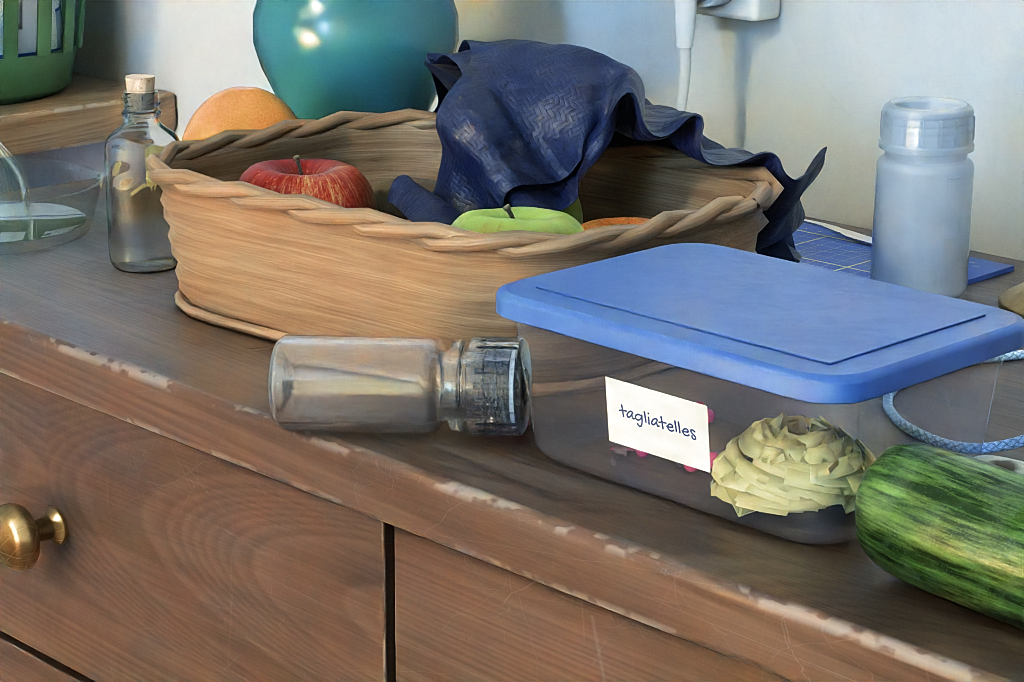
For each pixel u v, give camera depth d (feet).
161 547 3.401
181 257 3.519
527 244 3.031
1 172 6.337
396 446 2.915
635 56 4.584
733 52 4.394
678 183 3.610
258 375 3.220
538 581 2.696
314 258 3.271
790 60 4.294
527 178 3.413
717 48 4.421
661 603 2.544
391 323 3.208
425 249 3.100
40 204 4.310
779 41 4.305
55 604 3.664
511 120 3.491
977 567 2.320
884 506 2.405
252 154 3.774
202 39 5.645
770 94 4.346
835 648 2.366
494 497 2.735
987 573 2.312
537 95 3.496
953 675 2.261
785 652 2.419
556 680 2.800
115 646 3.553
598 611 2.719
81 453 3.517
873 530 2.420
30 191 4.424
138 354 3.320
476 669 2.910
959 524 2.338
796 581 2.472
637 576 2.564
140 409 3.250
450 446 2.916
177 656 3.426
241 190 3.322
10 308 3.569
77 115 5.563
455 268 3.086
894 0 4.093
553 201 3.458
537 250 3.028
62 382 3.393
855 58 4.182
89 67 6.038
